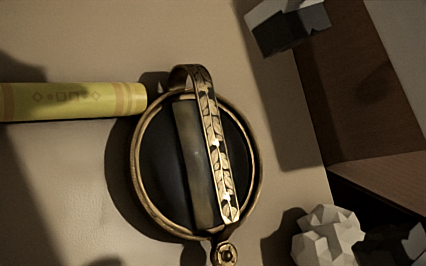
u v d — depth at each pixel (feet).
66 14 0.657
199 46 0.780
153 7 0.742
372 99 0.962
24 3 0.625
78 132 0.637
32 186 0.590
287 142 0.855
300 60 1.124
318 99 1.103
